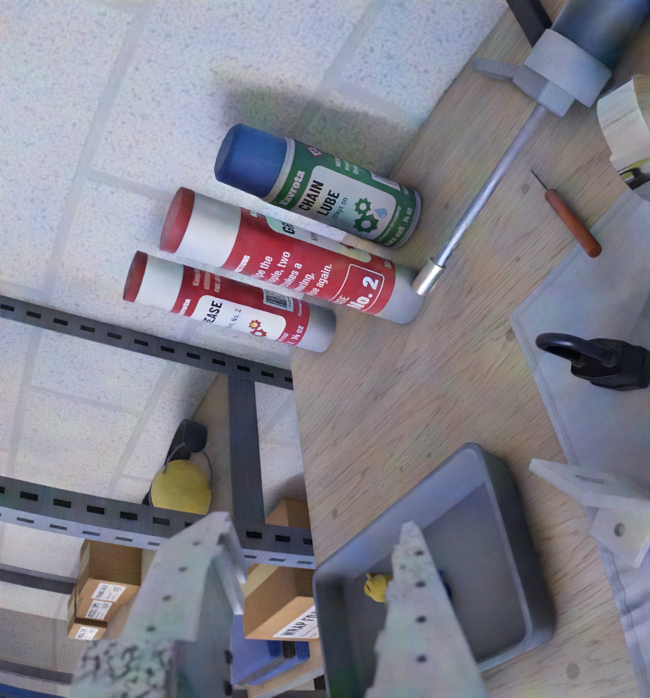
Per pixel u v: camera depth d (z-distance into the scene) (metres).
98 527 0.622
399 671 0.092
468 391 0.481
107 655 0.090
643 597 0.295
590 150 0.416
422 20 0.558
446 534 0.455
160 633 0.107
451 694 0.085
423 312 0.563
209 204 0.478
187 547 0.136
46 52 0.520
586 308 0.391
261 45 0.561
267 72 0.584
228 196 0.692
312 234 0.524
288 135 0.644
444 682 0.088
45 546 1.303
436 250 0.568
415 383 0.547
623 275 0.368
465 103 0.580
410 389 0.552
